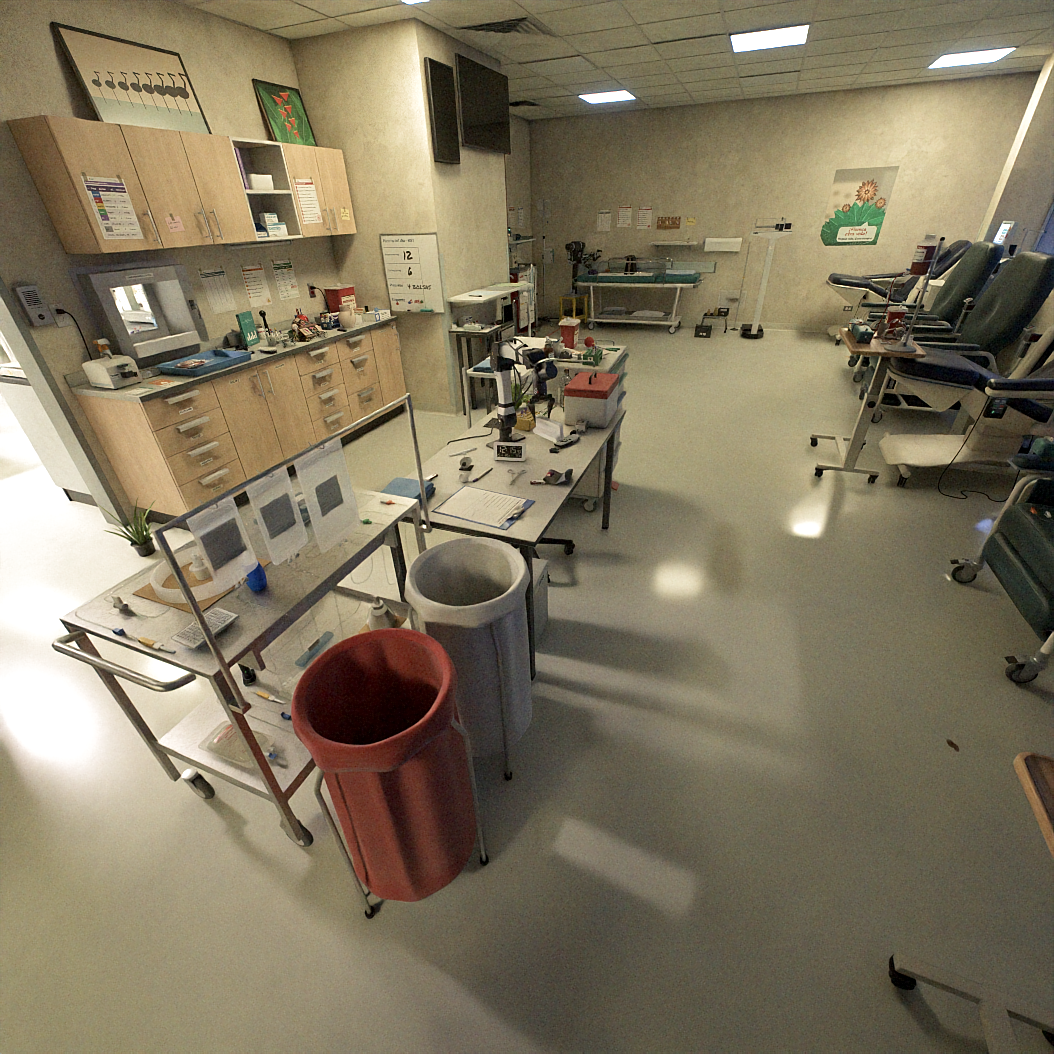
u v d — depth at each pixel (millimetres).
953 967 1322
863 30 4079
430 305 4491
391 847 1242
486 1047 1222
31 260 2699
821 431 4385
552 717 2007
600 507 3393
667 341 7420
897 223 6716
